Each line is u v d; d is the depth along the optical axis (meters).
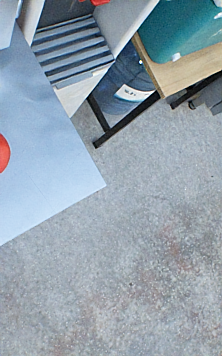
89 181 0.461
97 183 0.465
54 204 0.439
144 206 1.456
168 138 1.544
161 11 0.801
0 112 0.426
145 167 1.480
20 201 0.423
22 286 1.227
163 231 1.478
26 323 1.218
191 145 1.589
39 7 0.509
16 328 1.203
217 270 1.563
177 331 1.447
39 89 0.449
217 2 0.672
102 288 1.341
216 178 1.623
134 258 1.410
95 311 1.320
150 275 1.429
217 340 1.519
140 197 1.454
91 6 0.828
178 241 1.501
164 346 1.416
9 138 0.427
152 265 1.438
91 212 1.361
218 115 1.672
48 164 0.442
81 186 0.456
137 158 1.470
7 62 0.437
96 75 0.949
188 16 0.743
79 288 1.306
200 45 0.922
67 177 0.450
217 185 1.620
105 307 1.337
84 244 1.334
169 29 0.804
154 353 1.395
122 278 1.379
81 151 0.462
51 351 1.240
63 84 0.807
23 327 1.212
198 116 1.624
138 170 1.465
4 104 0.429
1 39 0.392
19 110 0.436
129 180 1.443
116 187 1.416
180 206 1.526
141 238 1.433
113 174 1.417
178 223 1.512
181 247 1.503
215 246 1.575
